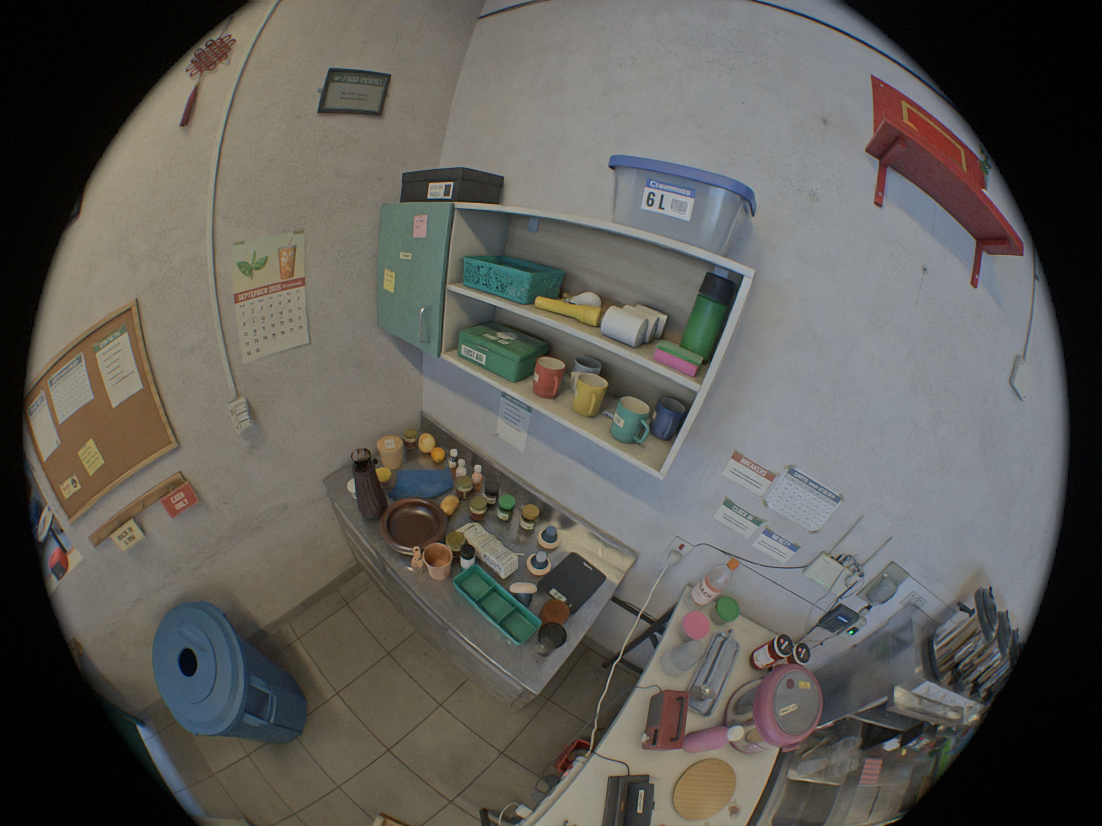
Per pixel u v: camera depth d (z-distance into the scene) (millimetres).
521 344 918
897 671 355
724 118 436
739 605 957
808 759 483
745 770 456
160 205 223
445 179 720
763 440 736
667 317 737
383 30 342
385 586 1314
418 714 1139
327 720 932
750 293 622
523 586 974
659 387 857
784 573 810
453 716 1179
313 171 600
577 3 347
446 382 1409
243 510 909
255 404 837
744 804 348
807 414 639
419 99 677
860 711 419
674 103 477
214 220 423
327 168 631
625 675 1510
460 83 711
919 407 419
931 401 388
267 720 531
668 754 544
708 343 647
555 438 1163
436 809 715
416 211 776
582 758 554
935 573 418
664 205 486
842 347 526
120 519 352
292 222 654
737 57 296
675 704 607
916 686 255
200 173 285
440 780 864
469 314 990
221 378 683
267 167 466
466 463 1493
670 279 718
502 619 906
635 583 1222
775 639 721
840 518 647
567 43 477
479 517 1227
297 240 704
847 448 590
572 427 795
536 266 879
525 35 500
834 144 306
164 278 362
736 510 851
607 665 1512
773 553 815
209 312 557
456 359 960
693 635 815
